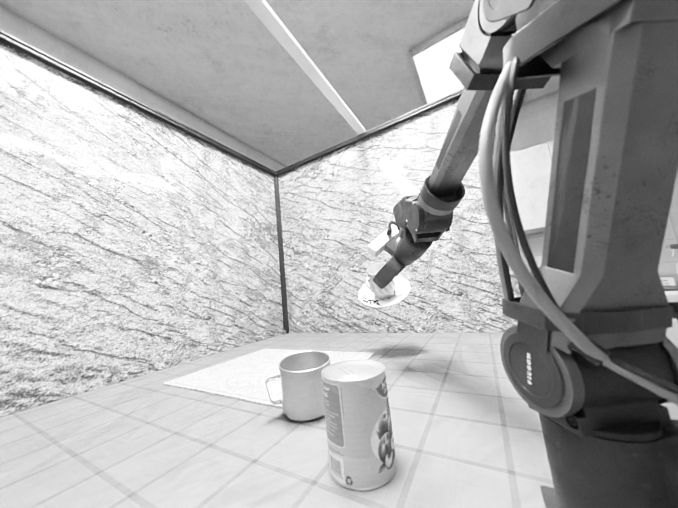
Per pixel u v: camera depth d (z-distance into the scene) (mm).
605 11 131
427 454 283
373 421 253
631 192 143
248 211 1215
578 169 154
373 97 1871
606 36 135
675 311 1269
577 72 150
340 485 251
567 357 161
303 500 238
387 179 1082
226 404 476
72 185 687
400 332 1007
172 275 871
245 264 1149
